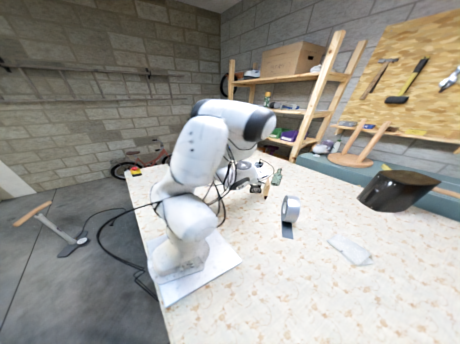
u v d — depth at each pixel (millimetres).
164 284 490
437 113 984
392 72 1064
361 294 475
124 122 2117
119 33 1639
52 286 1034
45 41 1428
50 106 1672
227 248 605
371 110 1218
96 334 825
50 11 1354
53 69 1507
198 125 293
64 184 2155
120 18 1584
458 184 956
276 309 442
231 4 1802
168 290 475
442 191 855
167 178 350
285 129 1757
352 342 382
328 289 487
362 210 821
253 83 1863
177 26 1852
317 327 407
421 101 1015
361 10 1080
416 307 445
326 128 1528
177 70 2104
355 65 1188
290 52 1223
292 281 508
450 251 604
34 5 1299
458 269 542
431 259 575
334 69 1237
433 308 443
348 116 1348
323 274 528
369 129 1203
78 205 1801
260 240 653
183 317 426
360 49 1123
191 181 328
